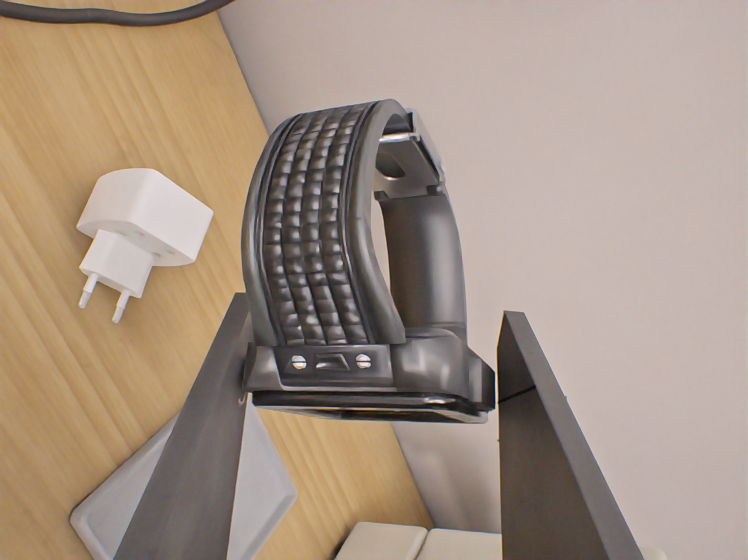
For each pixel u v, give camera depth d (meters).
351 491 0.466
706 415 0.401
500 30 0.347
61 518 0.280
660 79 0.324
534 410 0.107
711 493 0.427
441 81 0.375
